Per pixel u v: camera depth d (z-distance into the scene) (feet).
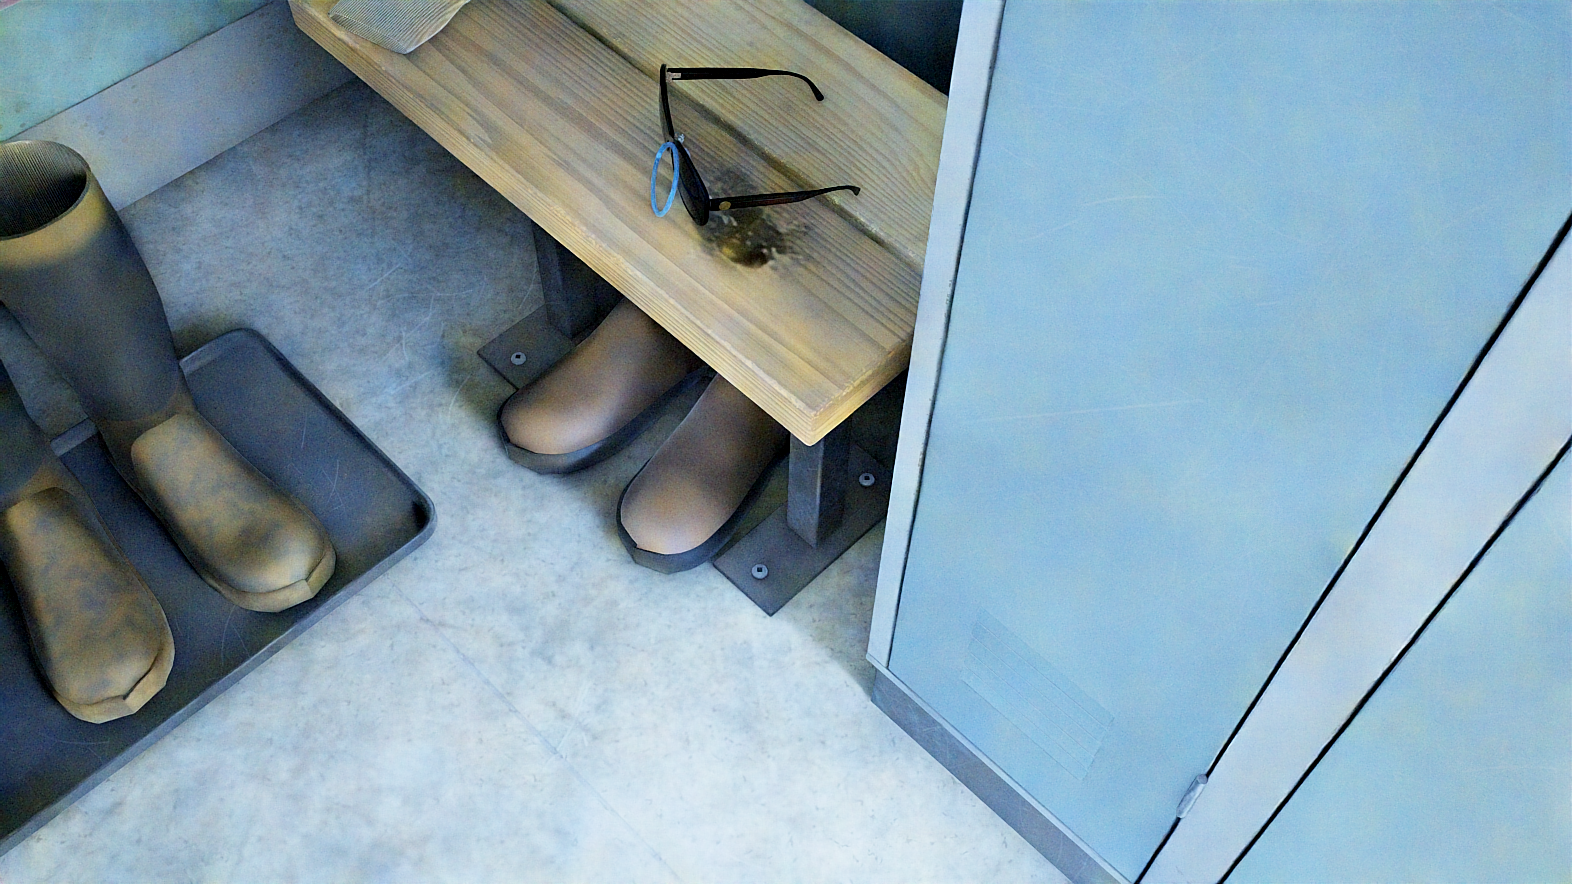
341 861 4.131
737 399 4.602
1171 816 3.401
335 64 5.827
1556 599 2.157
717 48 3.886
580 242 3.548
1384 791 2.742
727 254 3.476
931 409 3.119
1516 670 2.303
